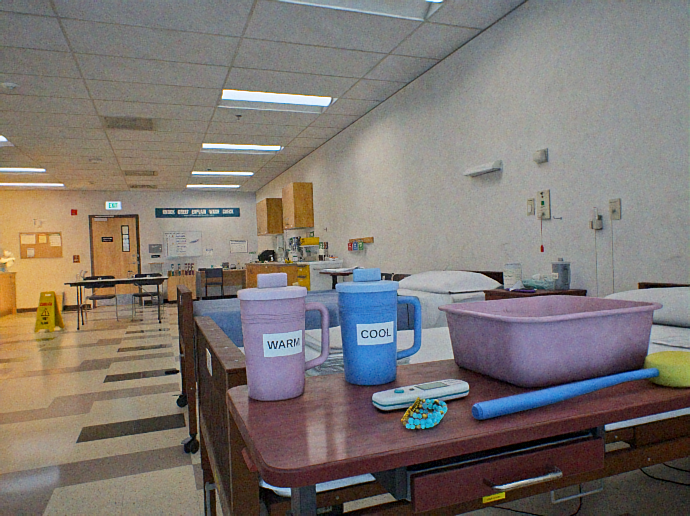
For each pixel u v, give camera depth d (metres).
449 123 4.341
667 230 2.526
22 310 11.050
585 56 2.956
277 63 4.332
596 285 2.952
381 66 4.495
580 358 0.805
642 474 2.237
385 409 0.695
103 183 10.536
